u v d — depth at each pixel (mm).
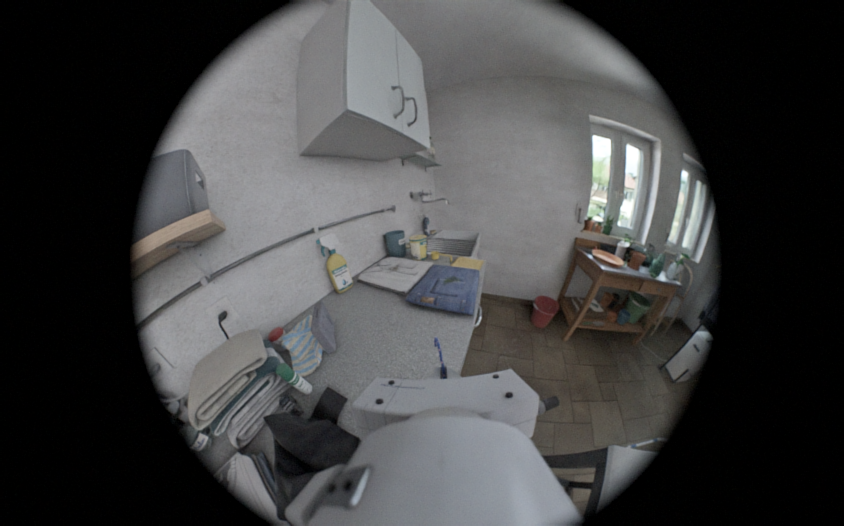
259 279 309
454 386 101
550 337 1099
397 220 1004
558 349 956
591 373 628
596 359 702
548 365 862
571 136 644
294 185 368
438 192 1495
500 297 1714
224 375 83
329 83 175
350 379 259
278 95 166
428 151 1107
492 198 1286
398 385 107
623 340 682
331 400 197
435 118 1092
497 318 1483
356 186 636
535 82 519
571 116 544
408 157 875
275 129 225
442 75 704
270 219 320
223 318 174
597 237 890
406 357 319
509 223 1318
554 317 1303
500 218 1339
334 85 176
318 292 540
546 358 925
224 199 167
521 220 1247
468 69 603
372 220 789
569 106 500
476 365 1043
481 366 1026
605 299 891
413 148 584
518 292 1583
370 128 330
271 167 271
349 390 235
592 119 465
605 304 893
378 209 816
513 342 1170
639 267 485
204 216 76
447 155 1260
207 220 83
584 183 777
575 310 998
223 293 196
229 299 213
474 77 694
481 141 1058
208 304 149
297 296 449
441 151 1261
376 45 153
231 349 131
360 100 223
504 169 1102
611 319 753
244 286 261
